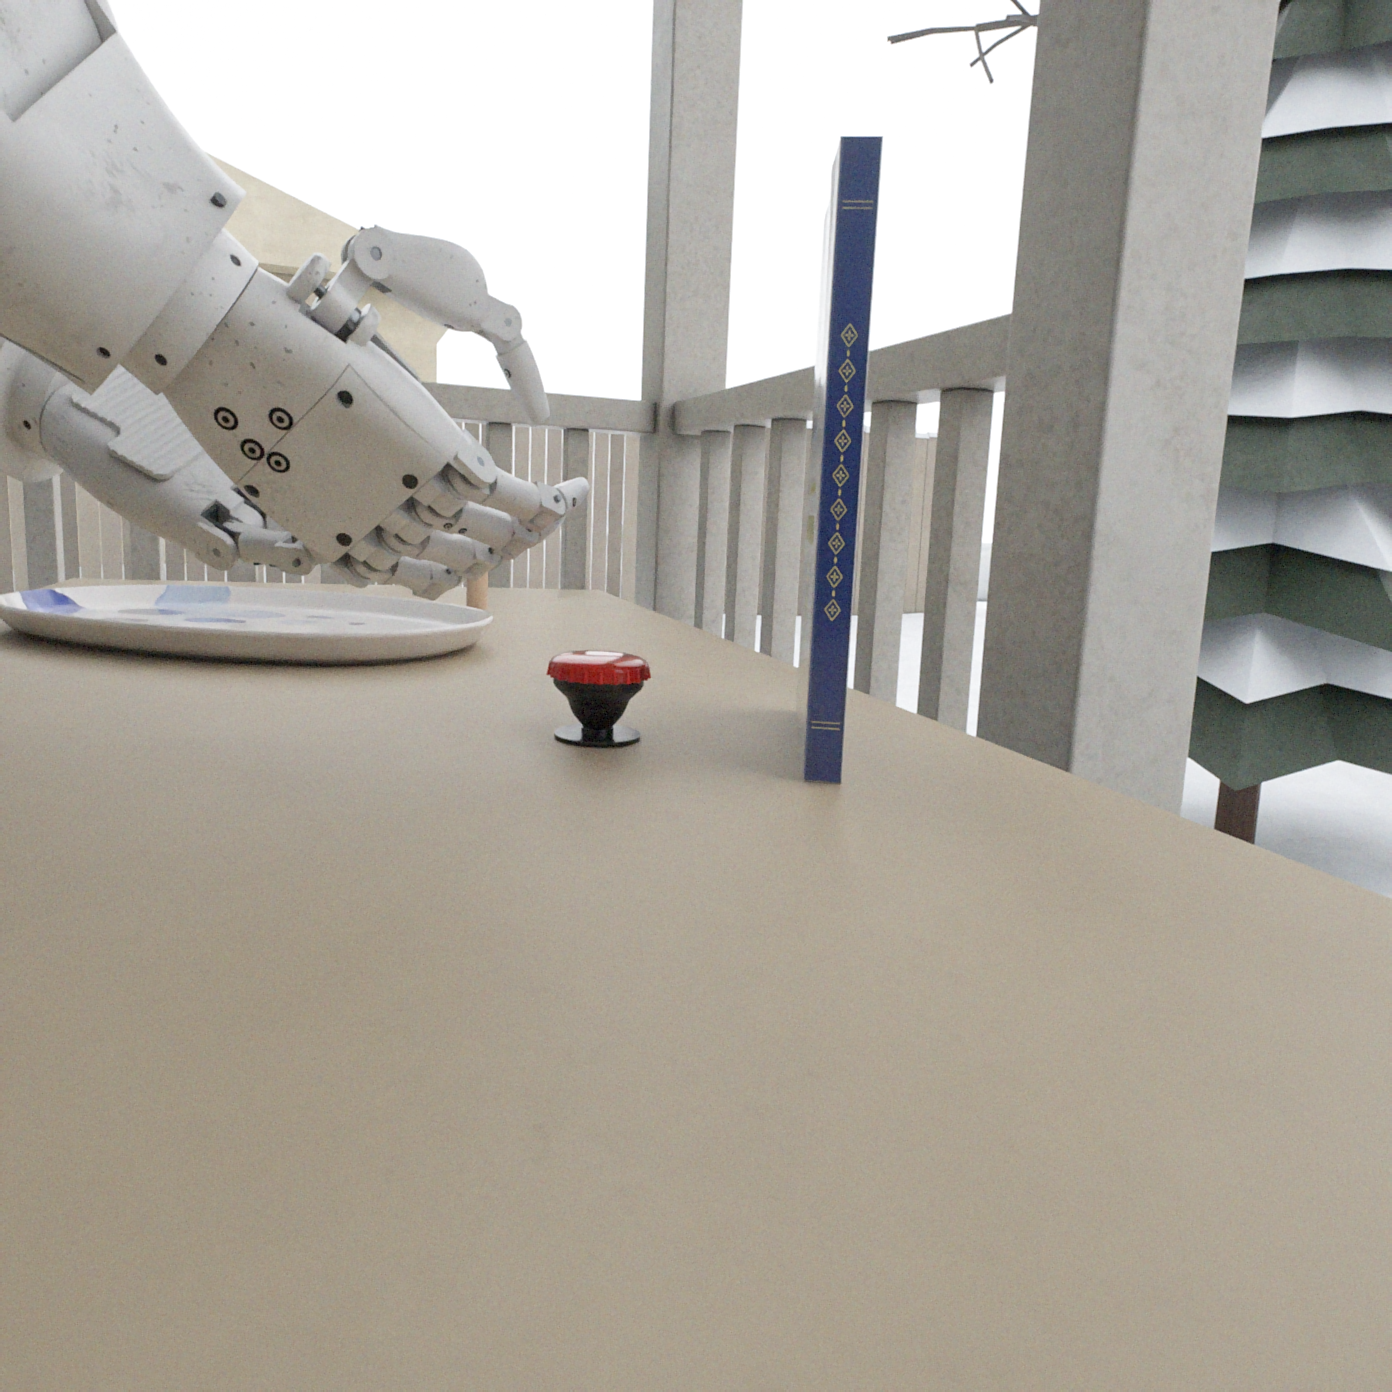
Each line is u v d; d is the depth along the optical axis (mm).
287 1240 141
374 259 340
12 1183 151
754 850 312
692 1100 178
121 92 304
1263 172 3042
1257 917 278
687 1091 181
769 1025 206
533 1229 145
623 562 9340
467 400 1315
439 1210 148
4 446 432
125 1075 179
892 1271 140
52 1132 163
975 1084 188
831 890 281
